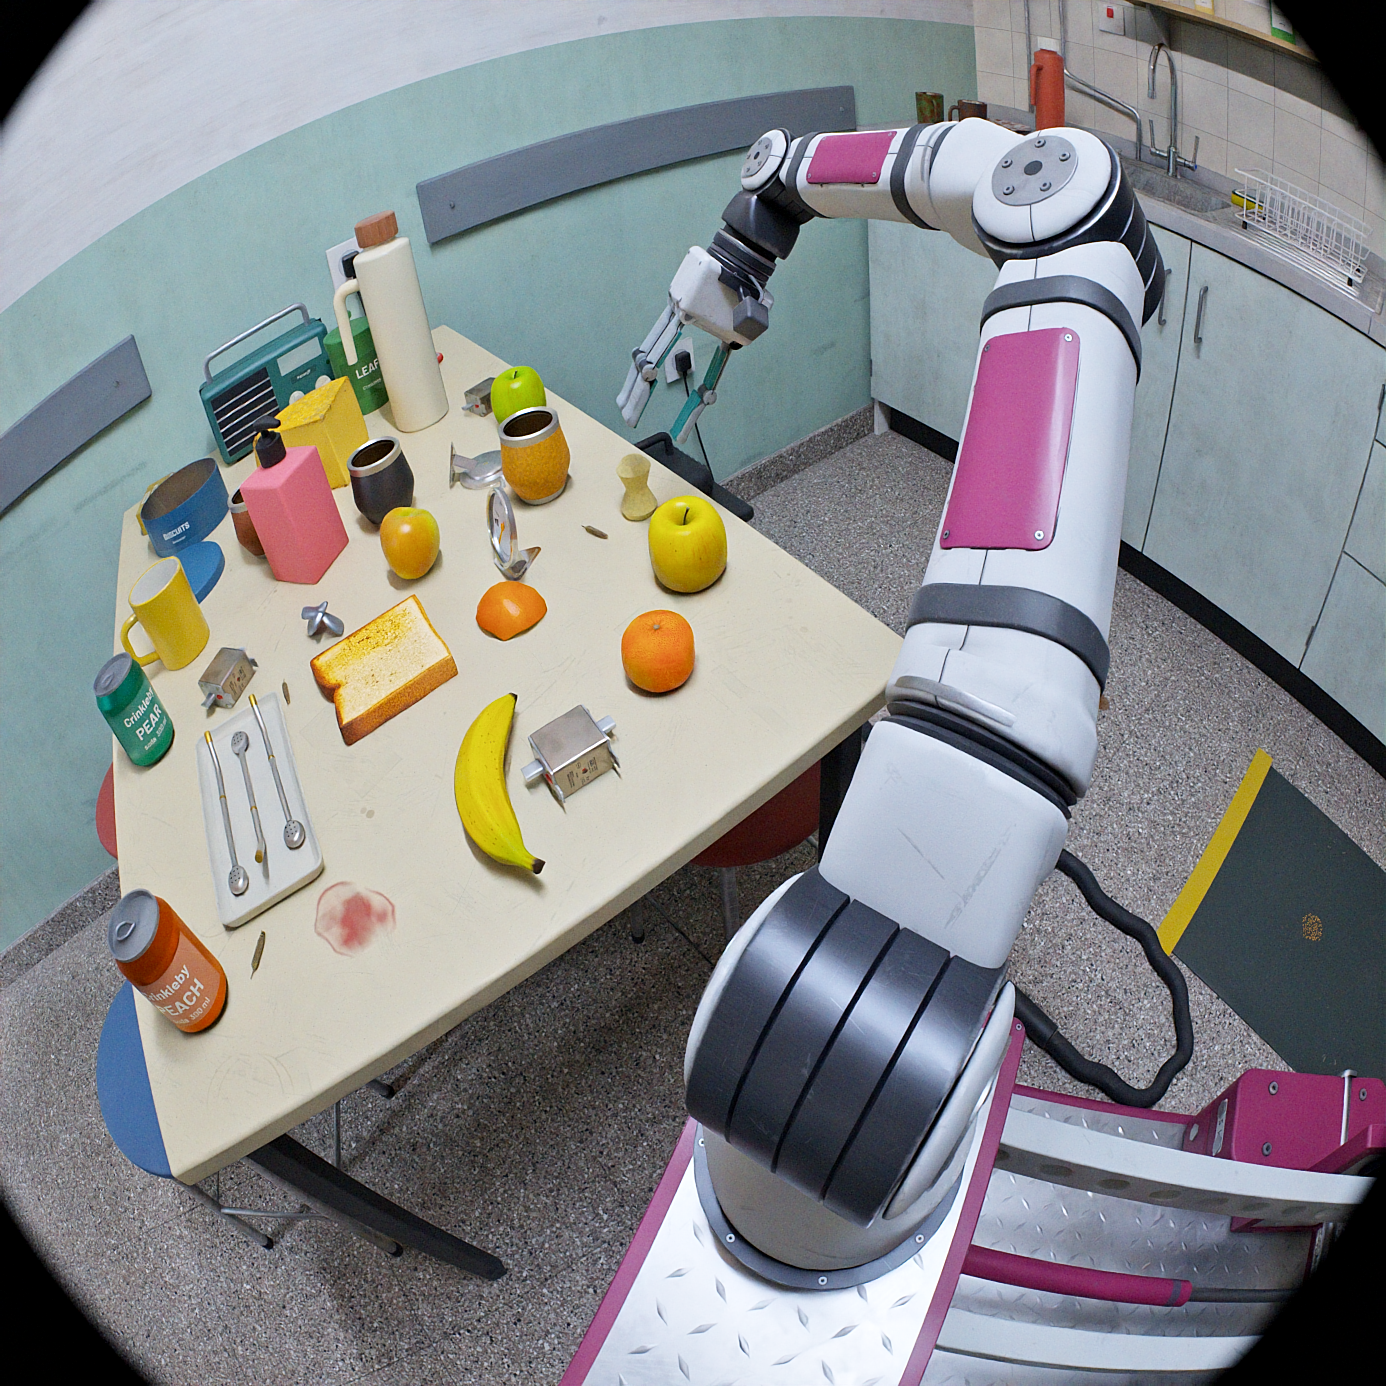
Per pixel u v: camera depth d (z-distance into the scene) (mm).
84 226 847
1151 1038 1015
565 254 1503
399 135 1160
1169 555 1565
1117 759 1413
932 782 265
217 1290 844
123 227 904
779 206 622
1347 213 998
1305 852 1145
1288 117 1081
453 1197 1012
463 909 528
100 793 1050
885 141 474
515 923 517
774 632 681
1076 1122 764
